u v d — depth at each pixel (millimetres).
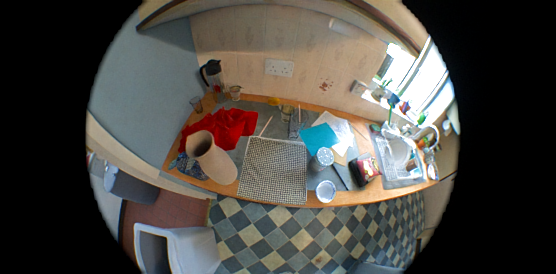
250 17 342
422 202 952
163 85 351
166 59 311
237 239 905
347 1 94
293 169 474
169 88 393
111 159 166
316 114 676
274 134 568
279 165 480
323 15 292
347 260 728
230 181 393
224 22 356
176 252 289
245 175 444
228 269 672
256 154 499
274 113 647
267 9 308
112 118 135
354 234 931
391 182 453
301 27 364
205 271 409
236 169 427
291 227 1027
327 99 677
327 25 327
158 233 316
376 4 74
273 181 440
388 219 963
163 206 922
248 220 1041
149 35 164
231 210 1081
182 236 436
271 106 678
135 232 230
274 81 636
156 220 783
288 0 193
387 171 495
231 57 525
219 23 357
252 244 891
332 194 382
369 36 294
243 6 294
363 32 292
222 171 314
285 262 784
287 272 706
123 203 628
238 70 594
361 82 508
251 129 570
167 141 446
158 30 189
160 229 334
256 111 645
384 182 447
